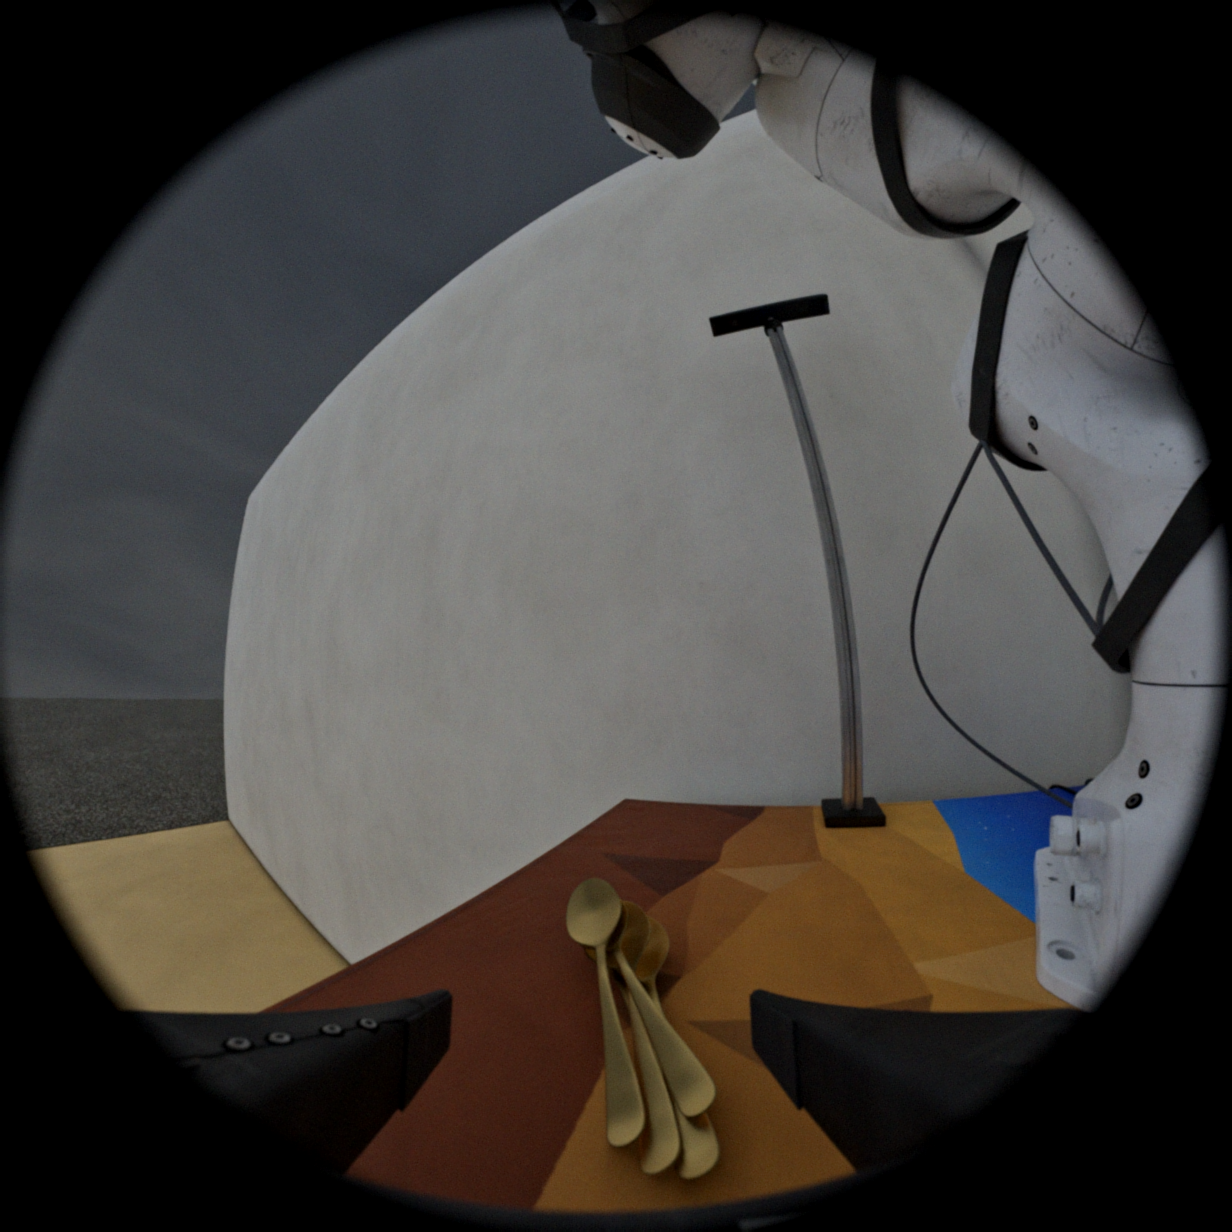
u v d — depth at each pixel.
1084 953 0.083
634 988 0.126
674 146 0.176
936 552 0.391
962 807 0.283
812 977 0.137
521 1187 0.055
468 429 0.862
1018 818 0.228
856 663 0.339
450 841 0.736
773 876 0.245
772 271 0.526
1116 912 0.070
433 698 0.799
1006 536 0.345
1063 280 0.082
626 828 0.375
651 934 0.172
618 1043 0.102
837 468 0.461
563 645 0.645
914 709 0.387
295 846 1.218
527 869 0.284
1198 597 0.060
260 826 1.508
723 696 0.509
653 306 0.642
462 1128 0.072
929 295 0.394
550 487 0.701
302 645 1.253
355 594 1.045
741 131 0.583
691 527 0.559
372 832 0.898
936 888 0.179
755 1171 0.056
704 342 0.579
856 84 0.097
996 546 0.352
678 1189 0.054
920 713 0.383
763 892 0.225
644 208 0.696
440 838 0.753
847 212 0.458
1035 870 0.153
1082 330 0.087
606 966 0.141
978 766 0.338
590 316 0.720
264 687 1.513
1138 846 0.070
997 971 0.102
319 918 1.094
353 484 1.174
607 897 0.186
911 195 0.118
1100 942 0.078
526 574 0.703
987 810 0.261
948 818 0.270
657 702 0.554
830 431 0.469
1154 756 0.076
